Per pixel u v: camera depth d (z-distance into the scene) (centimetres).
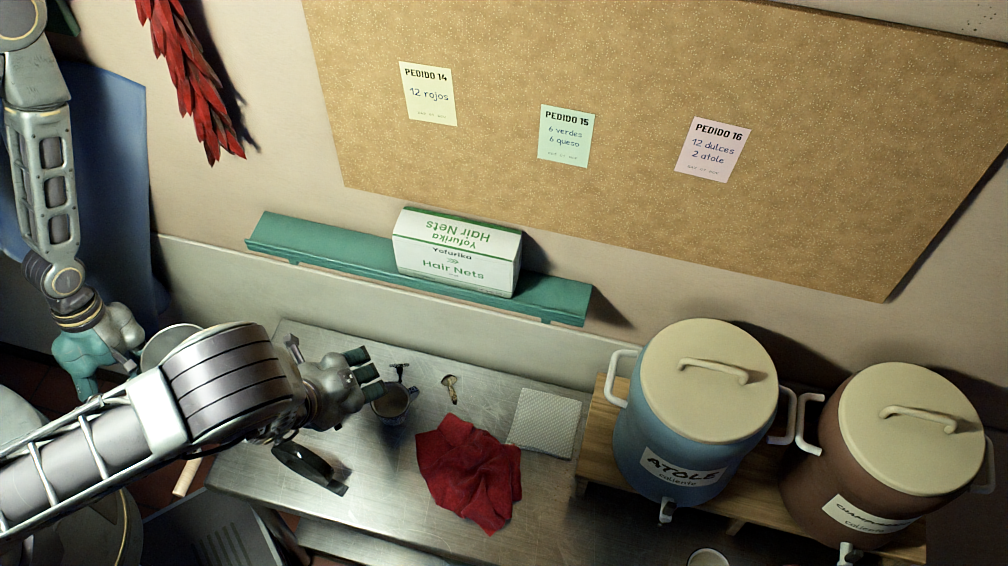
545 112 111.7
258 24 114.0
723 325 136.6
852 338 138.5
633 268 138.5
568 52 102.0
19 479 85.6
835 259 121.0
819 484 137.9
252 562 209.6
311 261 148.5
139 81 131.8
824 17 88.5
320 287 174.4
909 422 126.7
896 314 129.9
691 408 128.1
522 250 142.8
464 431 171.6
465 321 169.8
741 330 136.2
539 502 166.3
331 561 237.4
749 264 127.4
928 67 90.2
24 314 237.7
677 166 113.5
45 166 122.8
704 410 127.9
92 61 130.7
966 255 114.7
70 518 125.1
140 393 82.6
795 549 161.4
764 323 141.7
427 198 135.5
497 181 126.9
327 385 139.5
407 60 110.5
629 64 101.0
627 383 166.7
